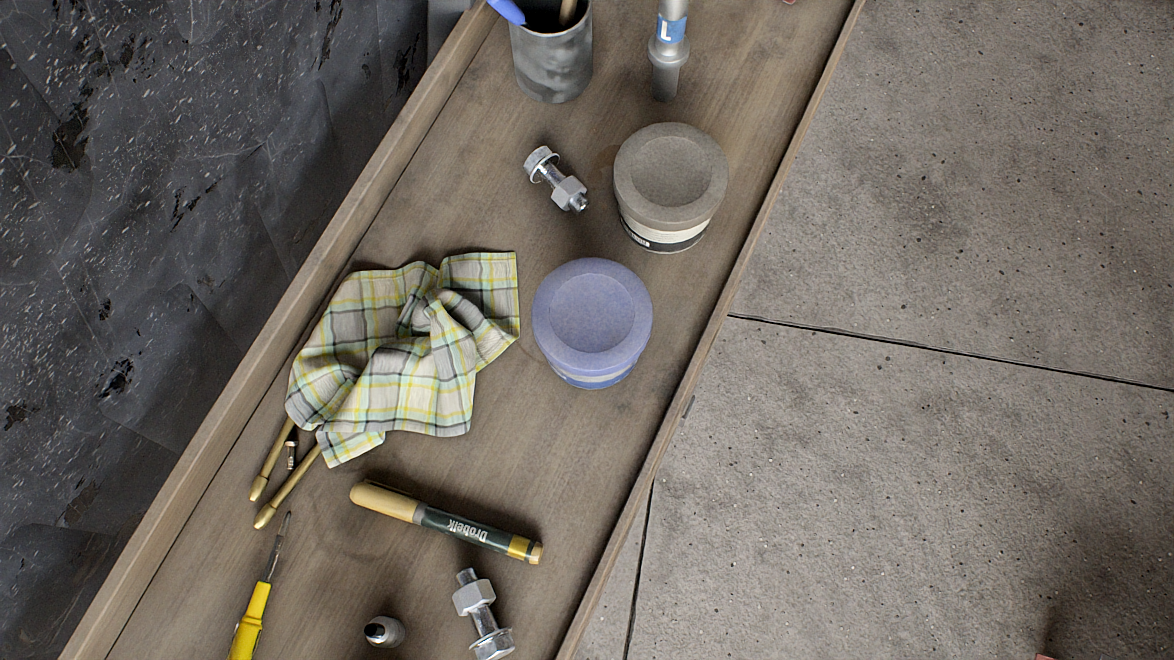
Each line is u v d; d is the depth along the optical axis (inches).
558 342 23.49
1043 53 70.14
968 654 54.81
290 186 27.29
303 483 24.91
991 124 67.90
